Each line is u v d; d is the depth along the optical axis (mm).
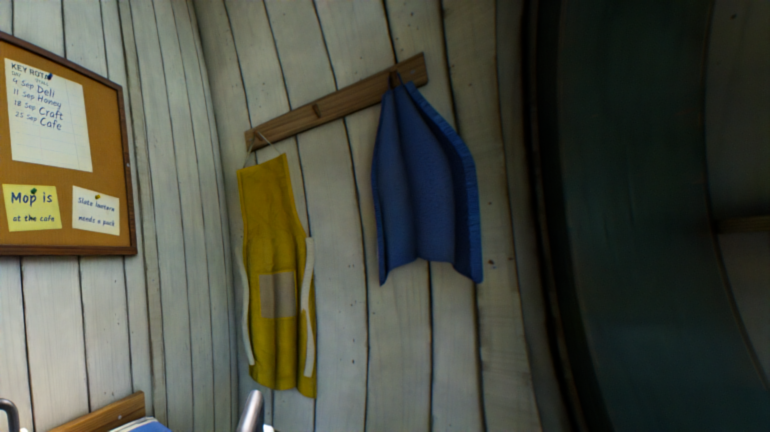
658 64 283
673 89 279
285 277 648
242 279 747
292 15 597
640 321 286
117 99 546
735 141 280
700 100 273
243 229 796
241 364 817
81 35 515
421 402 440
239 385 822
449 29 383
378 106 480
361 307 543
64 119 460
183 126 721
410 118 406
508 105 349
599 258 295
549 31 321
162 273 617
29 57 424
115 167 529
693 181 273
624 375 293
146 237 577
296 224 624
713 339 272
